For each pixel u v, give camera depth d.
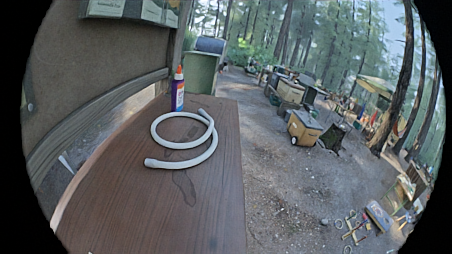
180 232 0.127
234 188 0.220
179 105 0.399
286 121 2.758
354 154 2.125
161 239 0.108
